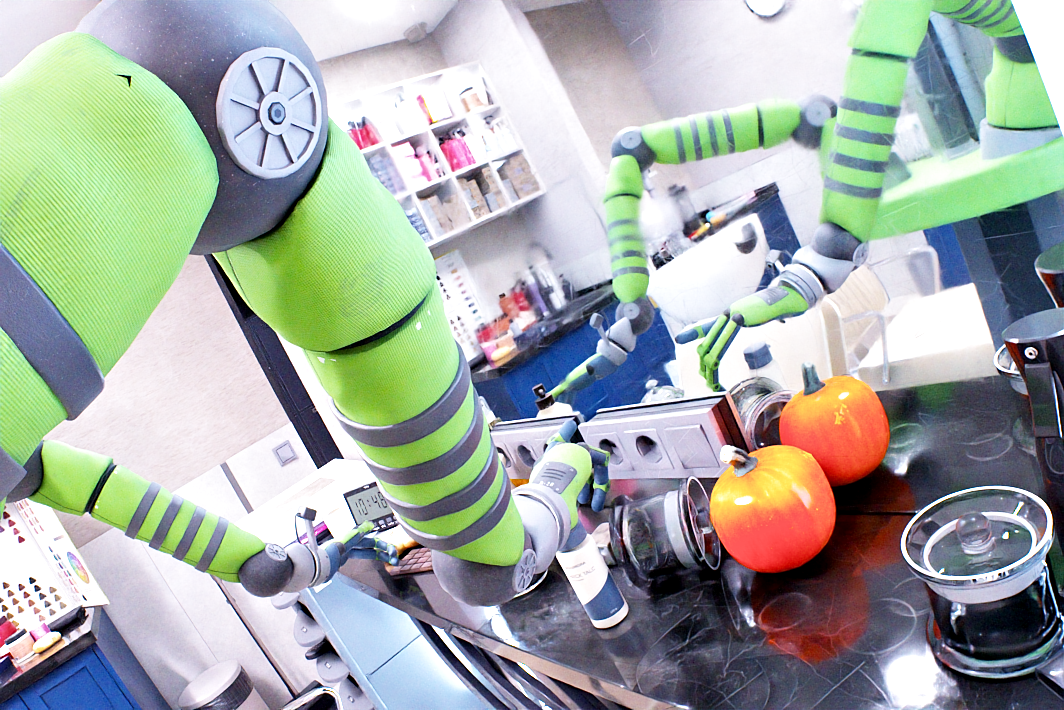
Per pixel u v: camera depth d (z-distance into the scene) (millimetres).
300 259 257
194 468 2576
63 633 1884
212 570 843
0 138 154
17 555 2122
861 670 446
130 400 2476
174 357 2598
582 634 684
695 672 541
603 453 704
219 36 194
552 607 768
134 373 2500
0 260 148
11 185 152
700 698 508
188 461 2567
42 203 156
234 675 2269
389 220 288
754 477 589
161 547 818
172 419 2558
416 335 322
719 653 549
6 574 2093
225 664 2356
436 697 1683
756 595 598
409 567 1090
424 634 1286
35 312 157
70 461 761
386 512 1339
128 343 197
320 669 1714
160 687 2345
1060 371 357
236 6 201
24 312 154
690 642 583
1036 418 368
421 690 1664
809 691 455
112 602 2308
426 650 1691
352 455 1859
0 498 173
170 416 2555
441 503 392
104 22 188
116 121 173
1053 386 357
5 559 2099
